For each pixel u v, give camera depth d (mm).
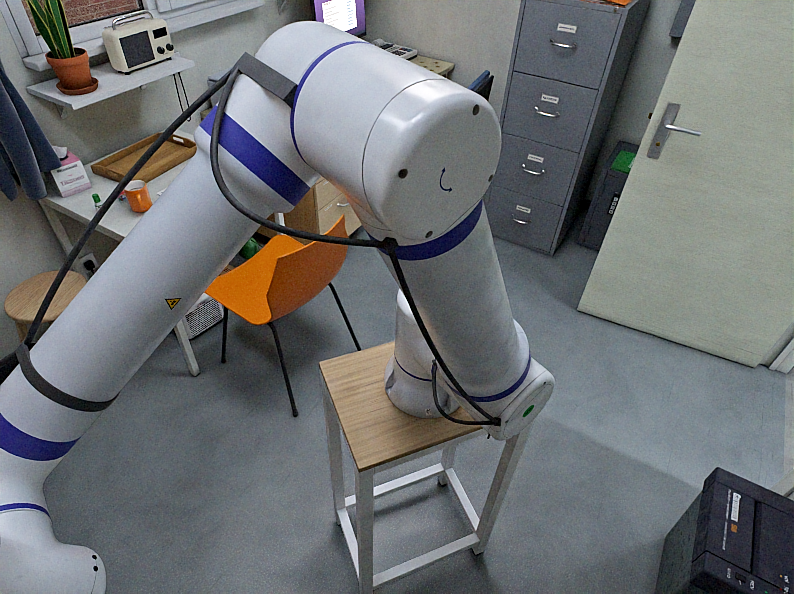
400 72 413
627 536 1812
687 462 2036
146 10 2172
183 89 2432
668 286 2349
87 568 526
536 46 2380
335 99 425
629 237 2288
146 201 1897
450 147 403
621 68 2573
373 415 1124
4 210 1970
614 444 2086
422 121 374
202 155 510
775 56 1681
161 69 2052
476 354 717
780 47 1662
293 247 2221
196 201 506
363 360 1239
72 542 1734
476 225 521
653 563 1747
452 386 837
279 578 1673
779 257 2057
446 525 1819
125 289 509
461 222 495
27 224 2063
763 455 2071
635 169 2098
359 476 1050
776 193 1923
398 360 1085
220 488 1892
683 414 2207
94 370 521
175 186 516
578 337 2525
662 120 1939
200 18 2302
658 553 1772
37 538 501
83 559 530
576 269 2923
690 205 2088
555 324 2587
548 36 2329
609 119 2926
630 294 2462
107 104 2165
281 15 2827
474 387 815
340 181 446
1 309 2099
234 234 531
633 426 2153
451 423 1115
